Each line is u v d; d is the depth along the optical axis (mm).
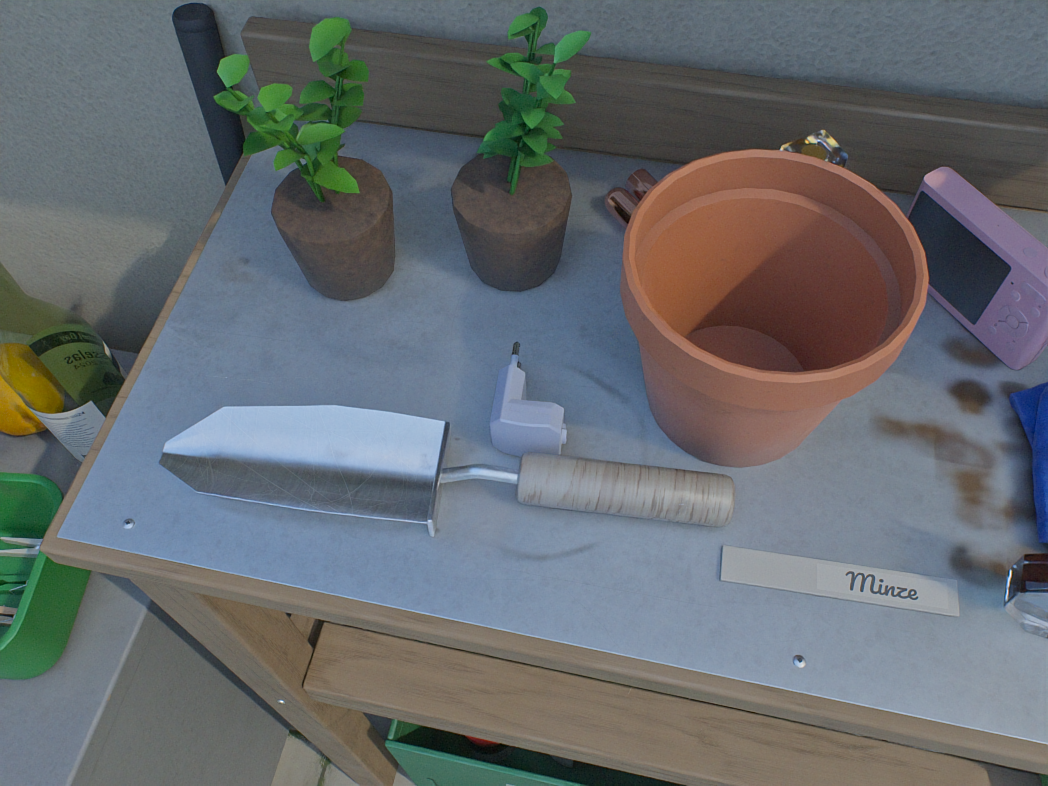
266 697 770
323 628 768
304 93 459
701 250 470
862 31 523
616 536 460
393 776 1162
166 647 814
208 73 624
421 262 556
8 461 837
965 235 485
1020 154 529
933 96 530
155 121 718
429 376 513
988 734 407
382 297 543
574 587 447
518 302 538
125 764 777
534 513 468
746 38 543
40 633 696
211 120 653
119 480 486
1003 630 429
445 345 523
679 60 566
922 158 546
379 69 580
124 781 780
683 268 472
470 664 748
